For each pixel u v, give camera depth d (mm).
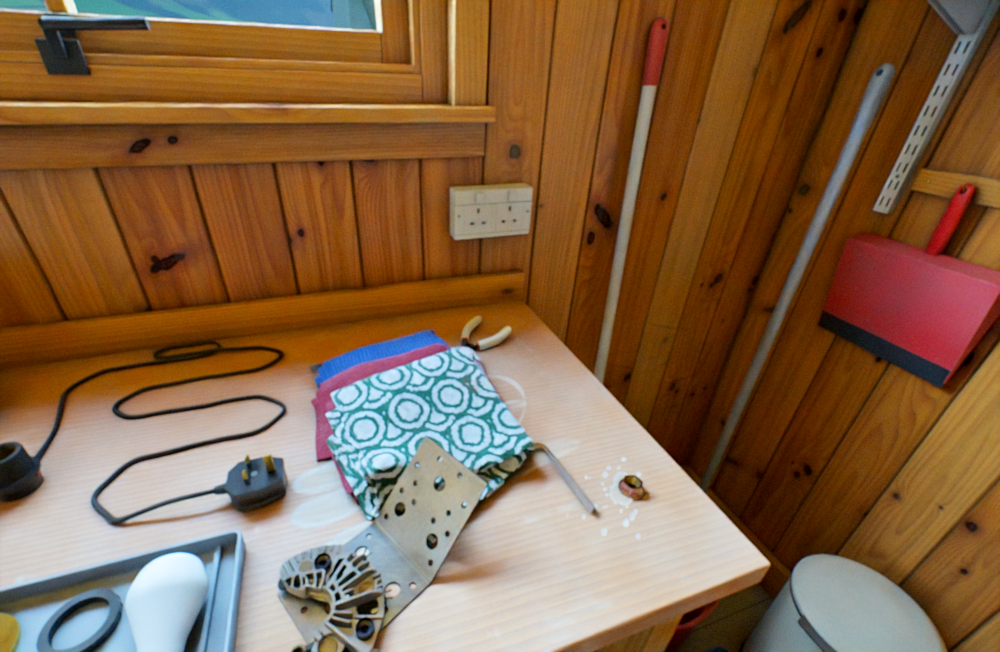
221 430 570
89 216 623
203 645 352
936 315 794
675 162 900
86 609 378
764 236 1093
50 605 380
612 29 731
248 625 374
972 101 746
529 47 703
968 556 837
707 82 839
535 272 921
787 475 1168
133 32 581
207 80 607
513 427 527
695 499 499
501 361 723
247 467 478
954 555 857
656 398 1282
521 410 621
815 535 1118
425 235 801
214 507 472
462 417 530
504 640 370
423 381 546
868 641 817
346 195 723
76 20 523
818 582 911
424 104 696
